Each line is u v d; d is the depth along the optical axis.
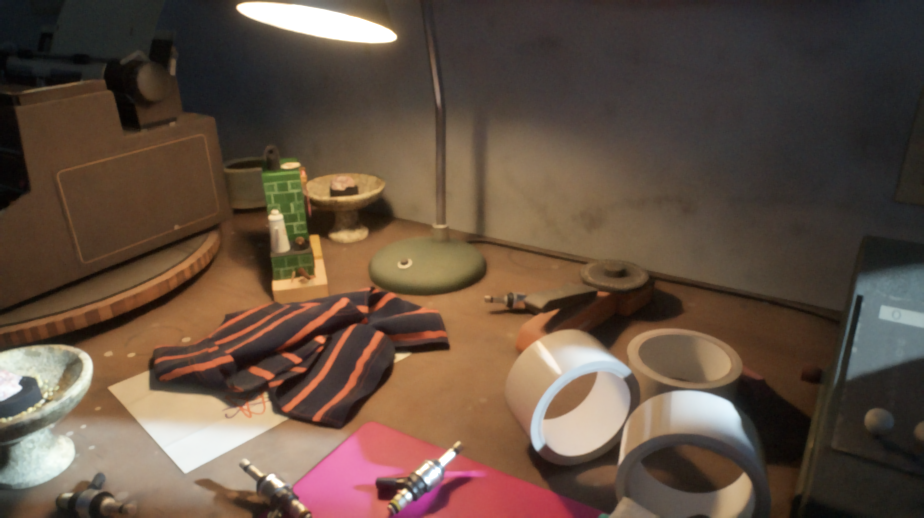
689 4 0.701
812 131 0.683
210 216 0.868
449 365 0.651
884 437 0.385
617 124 0.791
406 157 0.981
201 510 0.486
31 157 0.669
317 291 0.776
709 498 0.467
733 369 0.550
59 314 0.689
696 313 0.733
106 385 0.634
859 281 0.451
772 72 0.683
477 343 0.687
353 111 1.003
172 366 0.623
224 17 1.075
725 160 0.740
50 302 0.708
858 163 0.672
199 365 0.622
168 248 0.835
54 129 0.682
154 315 0.759
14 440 0.471
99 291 0.729
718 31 0.696
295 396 0.605
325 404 0.592
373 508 0.481
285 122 1.089
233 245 0.943
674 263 0.817
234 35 1.078
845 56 0.644
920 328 0.418
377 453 0.534
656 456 0.526
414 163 0.977
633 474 0.457
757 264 0.764
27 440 0.510
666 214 0.800
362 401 0.601
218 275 0.853
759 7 0.668
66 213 0.709
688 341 0.602
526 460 0.526
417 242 0.857
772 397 0.592
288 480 0.512
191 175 0.831
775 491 0.489
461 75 0.880
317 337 0.669
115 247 0.764
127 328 0.733
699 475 0.506
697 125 0.742
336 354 0.647
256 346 0.648
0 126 0.679
